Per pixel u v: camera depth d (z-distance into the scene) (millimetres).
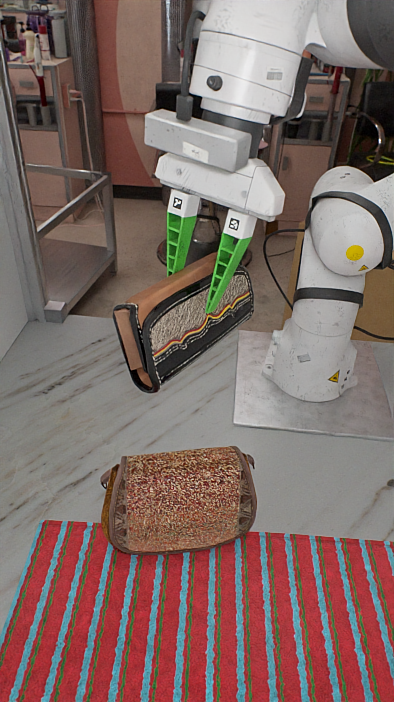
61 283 2344
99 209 3319
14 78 2774
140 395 924
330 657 574
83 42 2985
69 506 727
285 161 2919
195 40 2932
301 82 431
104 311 2440
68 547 671
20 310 1061
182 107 393
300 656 574
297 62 404
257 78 389
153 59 3123
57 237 3098
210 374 980
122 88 3236
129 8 2971
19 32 2971
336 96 2680
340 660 572
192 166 460
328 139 2806
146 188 3624
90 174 2428
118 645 576
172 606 614
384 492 767
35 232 1005
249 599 624
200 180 460
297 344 880
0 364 982
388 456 826
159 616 604
